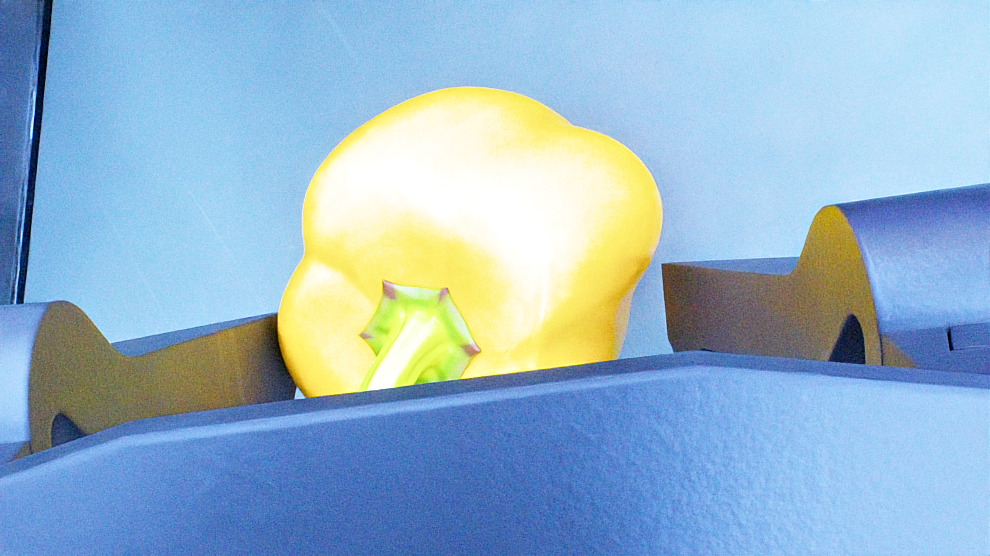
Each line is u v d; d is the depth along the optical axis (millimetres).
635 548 71
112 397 126
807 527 71
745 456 70
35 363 111
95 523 70
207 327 166
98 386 123
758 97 202
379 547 71
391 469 70
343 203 161
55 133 239
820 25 197
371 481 70
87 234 242
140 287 241
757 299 142
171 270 239
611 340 172
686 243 210
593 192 162
